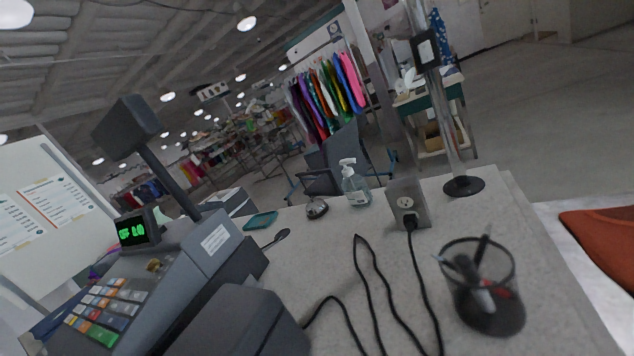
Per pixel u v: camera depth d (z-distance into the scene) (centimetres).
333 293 46.6
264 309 32.7
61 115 875.6
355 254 52.7
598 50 298.7
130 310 41.5
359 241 56.6
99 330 42.8
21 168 127.9
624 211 45.4
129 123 43.4
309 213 76.7
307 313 45.3
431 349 30.9
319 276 52.6
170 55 860.0
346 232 62.3
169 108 1861.4
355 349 35.4
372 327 37.1
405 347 32.5
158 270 47.1
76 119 1075.8
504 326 29.1
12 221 121.3
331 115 253.5
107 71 798.5
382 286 42.7
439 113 48.7
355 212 68.8
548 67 327.4
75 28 509.7
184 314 45.3
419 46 41.6
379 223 59.0
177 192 53.7
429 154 233.3
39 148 135.2
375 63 309.9
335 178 180.7
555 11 386.2
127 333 38.5
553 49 383.5
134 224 58.6
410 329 33.6
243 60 1444.5
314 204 76.5
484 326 30.1
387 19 676.3
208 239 53.6
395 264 45.6
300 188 375.2
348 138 187.4
